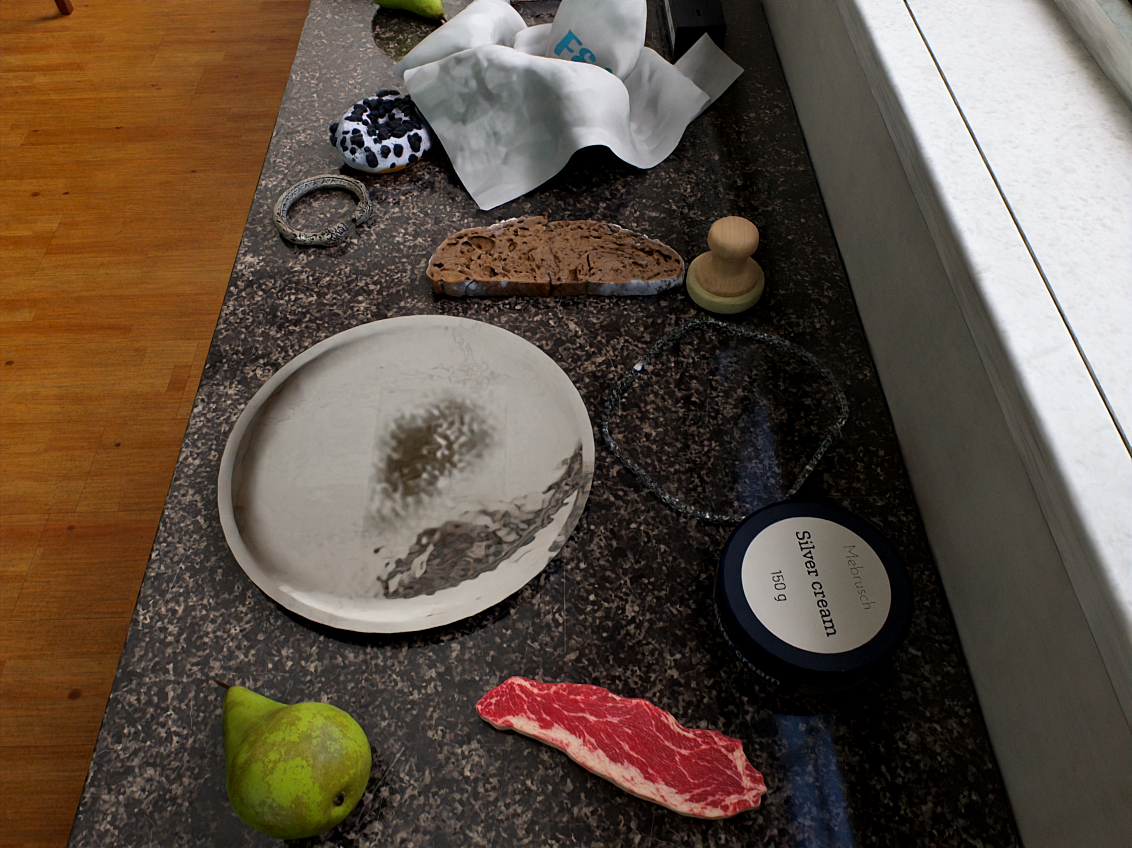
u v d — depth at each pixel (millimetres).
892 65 447
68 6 2339
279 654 441
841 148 605
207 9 2353
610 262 589
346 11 814
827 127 635
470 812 395
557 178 663
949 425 448
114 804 399
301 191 646
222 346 566
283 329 574
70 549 1372
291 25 2296
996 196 385
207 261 1760
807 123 685
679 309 579
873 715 418
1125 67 424
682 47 742
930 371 470
